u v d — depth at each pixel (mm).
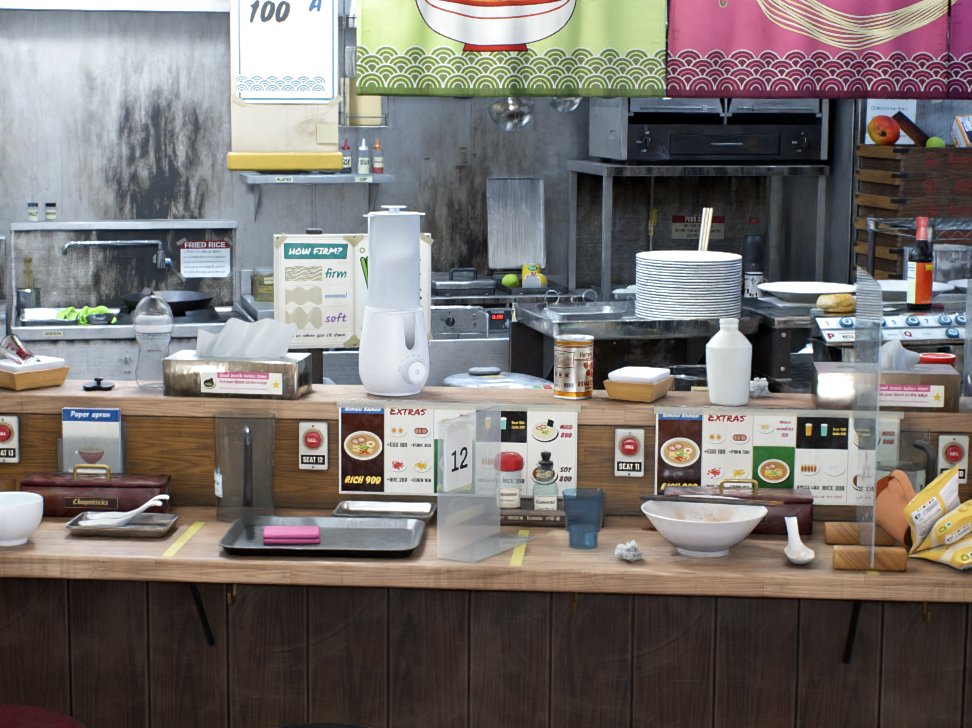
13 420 3584
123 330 7303
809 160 8035
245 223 8103
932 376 3461
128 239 7986
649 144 7809
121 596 3567
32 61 7823
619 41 4738
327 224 8181
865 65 4894
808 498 3383
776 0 4822
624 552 3182
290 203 8134
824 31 4850
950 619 3459
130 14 7883
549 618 3514
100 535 3335
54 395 3584
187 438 3578
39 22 7808
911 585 3108
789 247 8540
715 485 3512
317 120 4631
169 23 7923
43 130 7869
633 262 8497
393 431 3542
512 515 3443
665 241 8517
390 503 3542
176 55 7947
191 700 3585
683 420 3500
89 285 7976
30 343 7251
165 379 3574
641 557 3226
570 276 8398
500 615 3519
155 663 3580
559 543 3320
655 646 3506
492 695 3541
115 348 7325
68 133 7893
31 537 3332
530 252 8287
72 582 3570
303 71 4605
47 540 3312
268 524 3417
